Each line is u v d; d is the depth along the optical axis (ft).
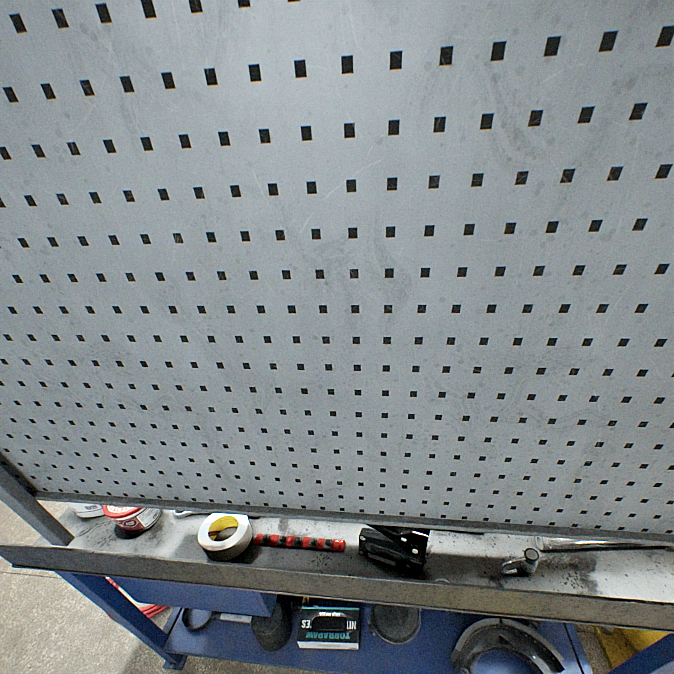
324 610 4.249
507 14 0.735
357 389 1.419
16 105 0.935
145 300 1.268
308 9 0.763
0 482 1.997
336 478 1.806
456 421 1.468
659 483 1.565
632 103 0.799
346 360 1.335
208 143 0.941
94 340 1.411
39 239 1.166
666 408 1.310
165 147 0.958
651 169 0.870
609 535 1.798
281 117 0.888
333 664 3.970
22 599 5.367
